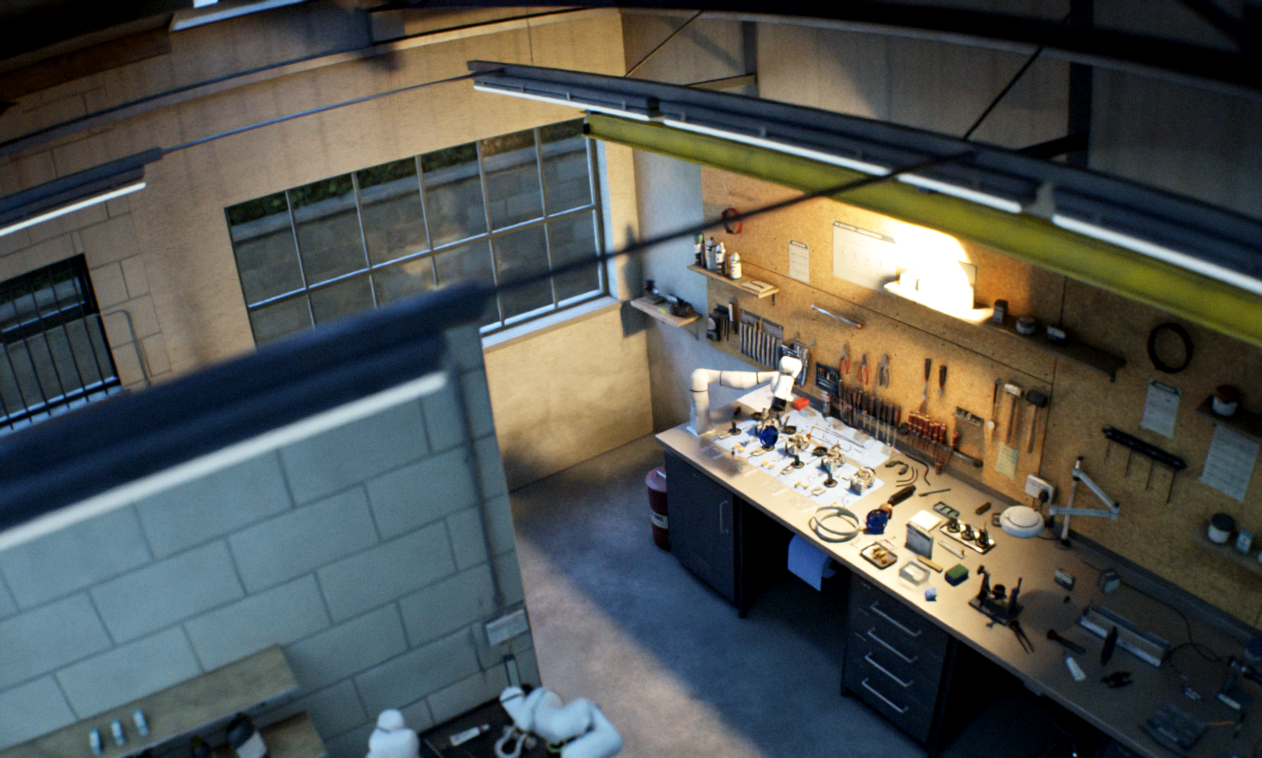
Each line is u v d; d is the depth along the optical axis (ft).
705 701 14.369
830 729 13.512
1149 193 5.794
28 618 6.983
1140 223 5.849
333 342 4.534
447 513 9.328
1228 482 9.797
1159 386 10.412
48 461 3.822
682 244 18.796
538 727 8.138
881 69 12.916
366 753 9.757
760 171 11.217
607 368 20.827
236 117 14.388
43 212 10.148
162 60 13.282
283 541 8.344
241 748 8.036
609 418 21.351
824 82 13.997
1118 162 10.092
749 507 15.311
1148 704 9.368
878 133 7.901
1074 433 11.854
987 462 13.458
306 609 8.719
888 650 12.666
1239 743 8.452
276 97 14.674
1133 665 9.991
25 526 3.757
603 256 5.371
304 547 8.497
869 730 13.378
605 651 15.644
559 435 20.690
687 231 5.662
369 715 9.604
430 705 10.071
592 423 21.114
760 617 16.070
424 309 4.771
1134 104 9.604
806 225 15.336
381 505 8.847
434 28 15.863
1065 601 11.117
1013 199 6.807
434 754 9.720
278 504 8.195
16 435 3.807
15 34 8.576
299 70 14.585
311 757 8.452
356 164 15.961
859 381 15.301
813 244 15.344
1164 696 9.416
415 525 9.150
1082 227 6.323
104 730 7.445
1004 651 10.656
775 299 16.674
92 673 7.519
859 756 12.934
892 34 12.299
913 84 12.511
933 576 12.156
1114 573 11.241
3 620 6.842
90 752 7.171
